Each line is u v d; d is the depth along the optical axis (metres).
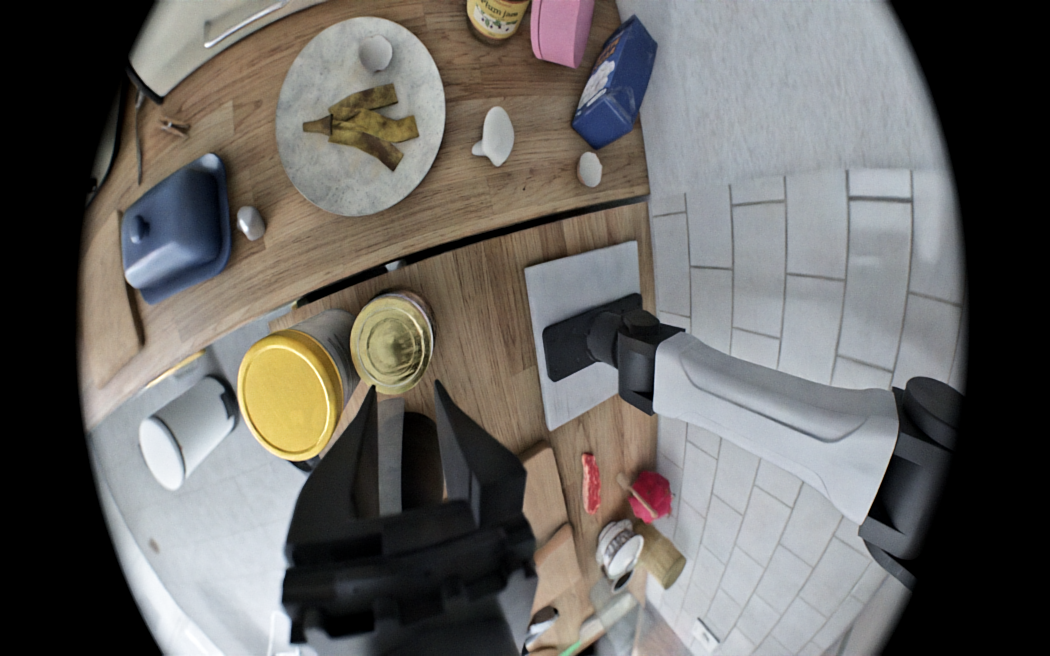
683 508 0.480
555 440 0.400
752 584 0.306
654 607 0.662
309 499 0.058
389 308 0.192
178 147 0.129
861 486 0.068
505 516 0.089
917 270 0.075
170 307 0.154
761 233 0.245
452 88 0.260
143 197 0.089
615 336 0.308
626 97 0.255
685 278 0.376
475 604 0.059
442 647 0.050
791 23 0.128
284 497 0.954
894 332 0.108
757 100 0.202
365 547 0.058
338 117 0.205
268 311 0.222
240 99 0.161
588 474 0.433
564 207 0.342
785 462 0.120
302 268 0.229
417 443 0.256
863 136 0.105
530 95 0.297
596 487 0.448
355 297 0.257
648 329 0.245
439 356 0.306
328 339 0.178
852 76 0.093
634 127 0.370
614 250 0.371
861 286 0.141
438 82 0.239
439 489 0.237
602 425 0.439
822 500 0.194
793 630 0.203
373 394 0.117
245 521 0.856
